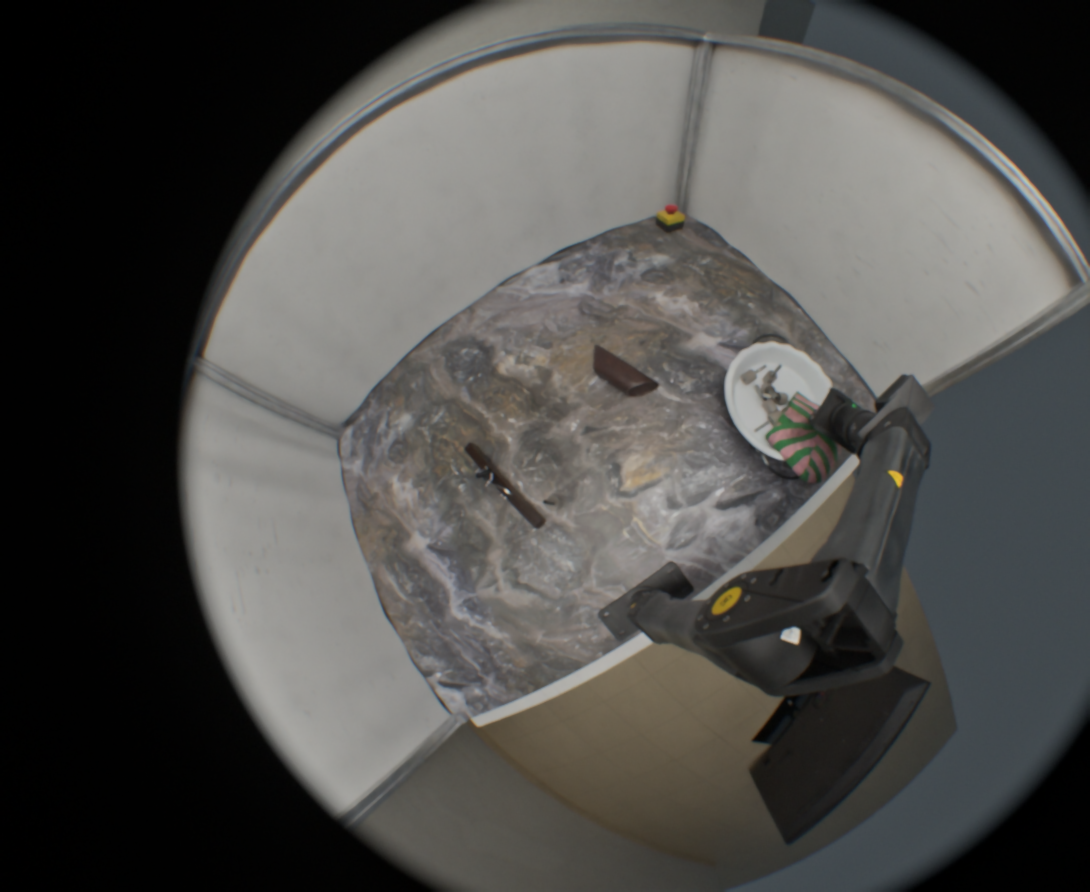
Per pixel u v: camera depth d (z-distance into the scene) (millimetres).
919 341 438
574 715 985
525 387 571
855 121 180
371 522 457
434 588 452
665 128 417
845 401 382
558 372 585
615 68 188
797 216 480
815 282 595
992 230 138
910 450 193
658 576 503
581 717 986
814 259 547
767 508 558
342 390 425
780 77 173
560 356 594
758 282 696
